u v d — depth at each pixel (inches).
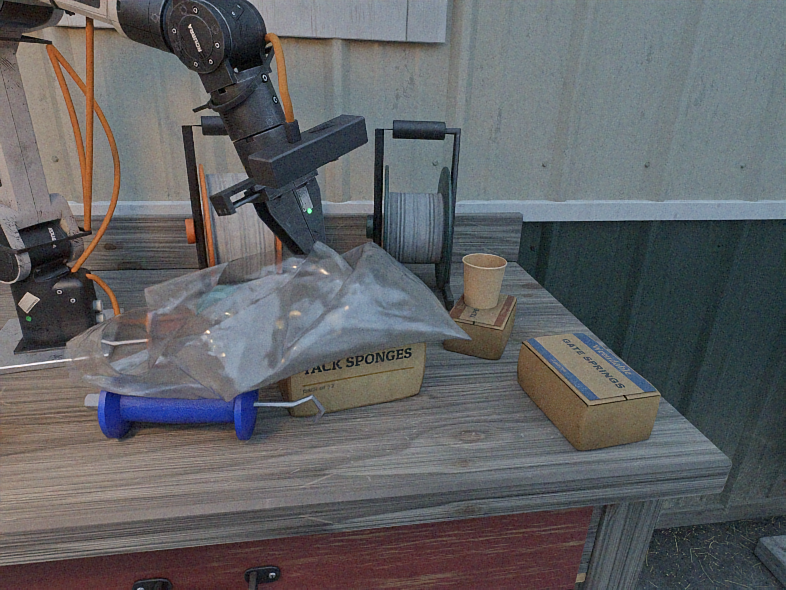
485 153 40.51
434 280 37.69
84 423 21.45
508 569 23.08
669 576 54.49
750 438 56.83
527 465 20.03
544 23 37.34
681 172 43.76
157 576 20.06
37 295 25.17
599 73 39.46
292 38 35.22
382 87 37.37
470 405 23.55
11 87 22.70
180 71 35.05
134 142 36.32
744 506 61.34
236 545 20.07
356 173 39.56
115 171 26.68
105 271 37.12
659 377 52.25
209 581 20.58
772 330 52.14
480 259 29.56
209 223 28.10
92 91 22.95
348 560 21.32
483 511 19.55
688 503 60.47
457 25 36.26
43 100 34.47
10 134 22.93
